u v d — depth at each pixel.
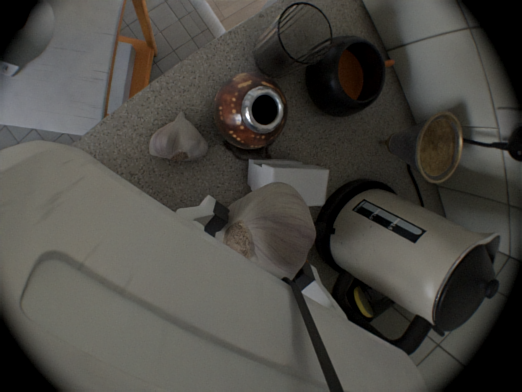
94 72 0.429
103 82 0.437
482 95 0.290
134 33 1.021
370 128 0.412
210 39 1.116
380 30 0.366
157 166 0.330
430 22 0.288
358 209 0.366
